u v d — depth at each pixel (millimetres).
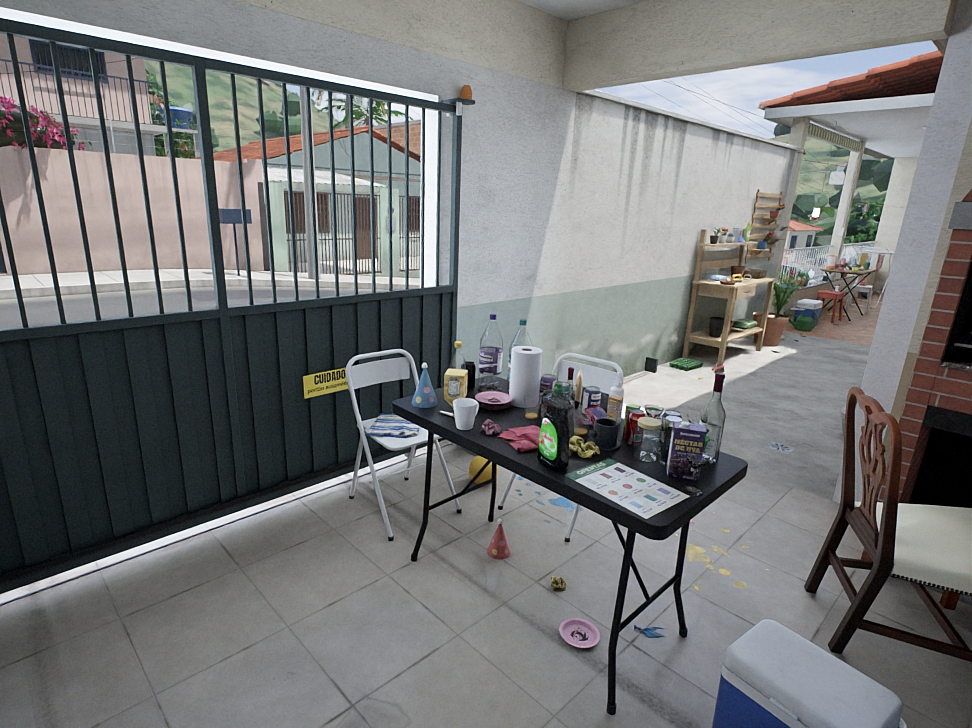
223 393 2493
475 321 3627
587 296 4452
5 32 1737
